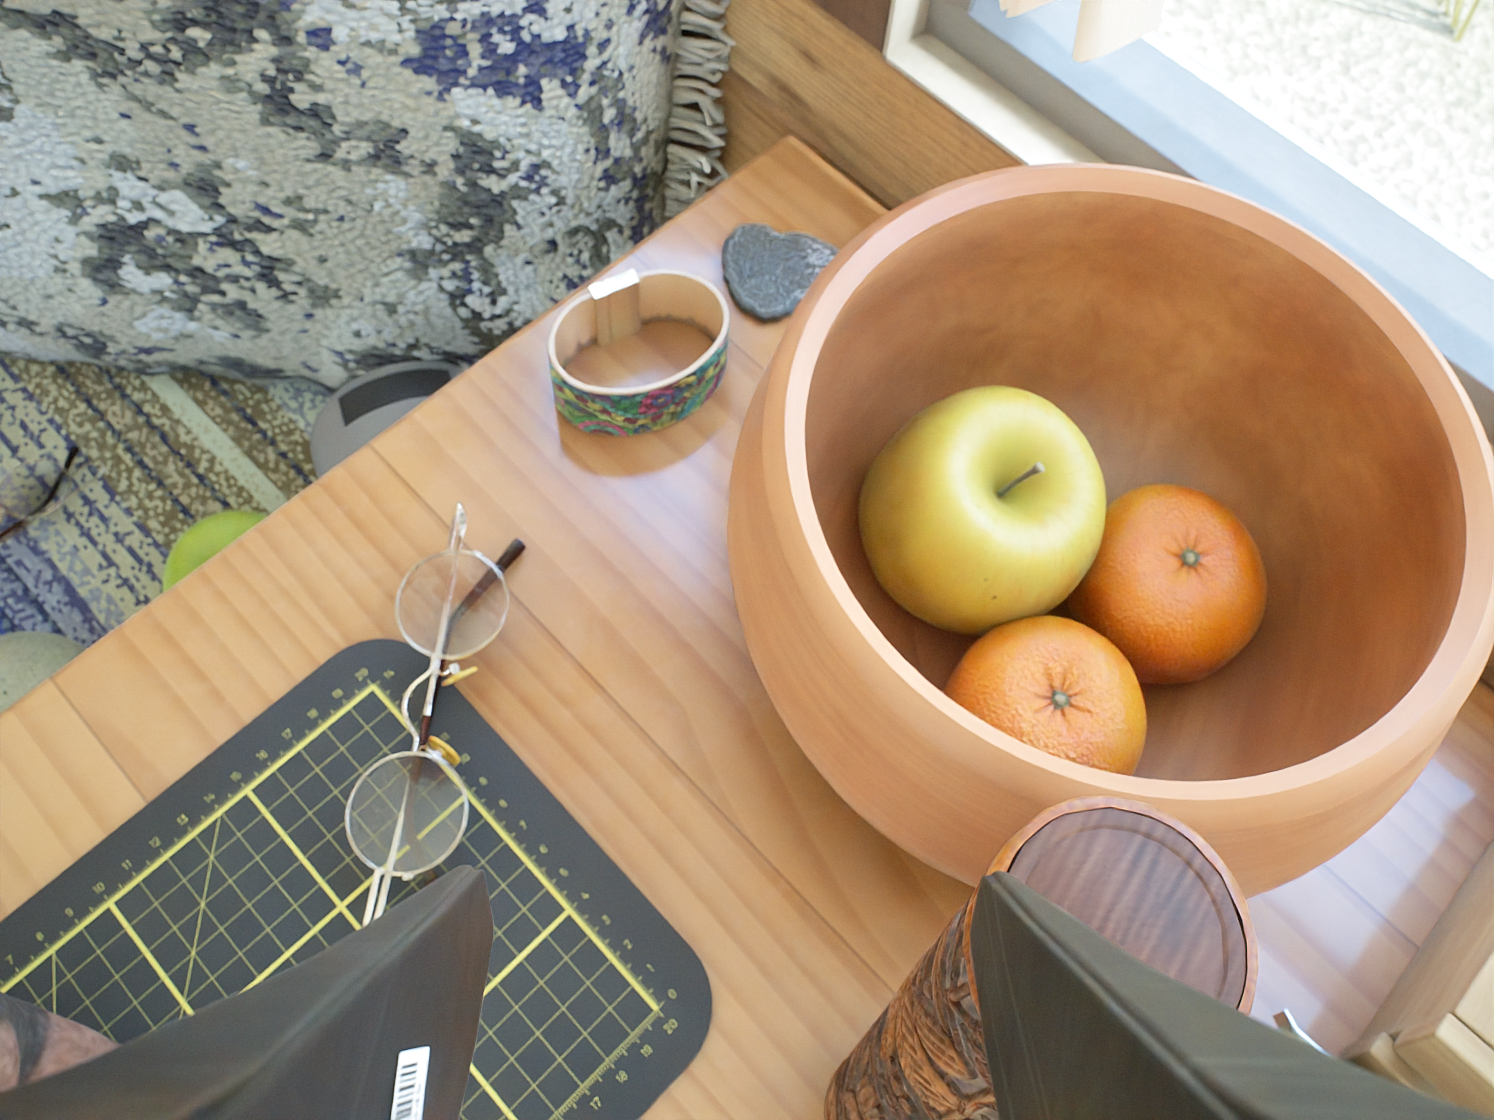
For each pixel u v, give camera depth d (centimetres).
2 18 53.9
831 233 54.2
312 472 74.2
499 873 41.1
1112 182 39.0
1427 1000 37.4
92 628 69.1
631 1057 38.8
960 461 39.2
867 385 43.9
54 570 70.6
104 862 40.7
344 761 42.6
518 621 45.4
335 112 55.5
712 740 43.8
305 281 65.1
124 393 76.0
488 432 48.9
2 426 74.6
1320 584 42.3
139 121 57.7
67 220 62.4
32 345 72.8
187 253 63.6
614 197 61.2
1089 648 39.4
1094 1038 10.2
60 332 69.5
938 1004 22.0
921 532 39.5
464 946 13.4
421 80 54.1
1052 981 11.4
